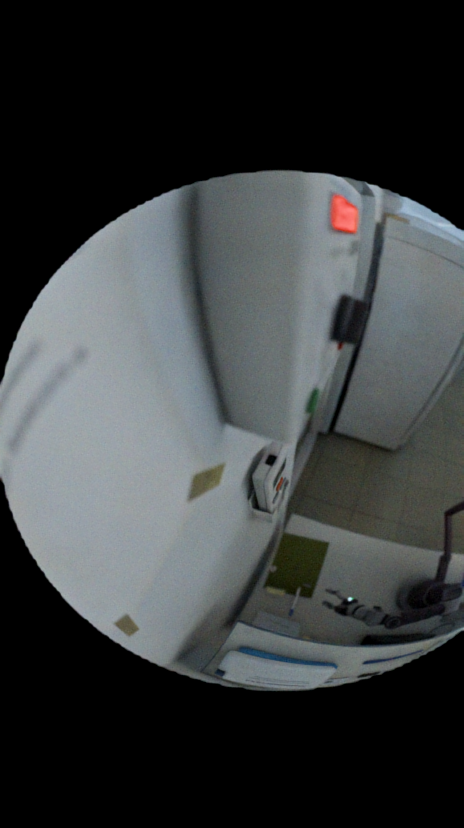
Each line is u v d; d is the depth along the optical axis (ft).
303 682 0.406
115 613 0.205
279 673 0.485
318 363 0.352
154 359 0.226
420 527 5.078
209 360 0.346
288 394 0.330
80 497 0.170
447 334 3.228
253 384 0.340
